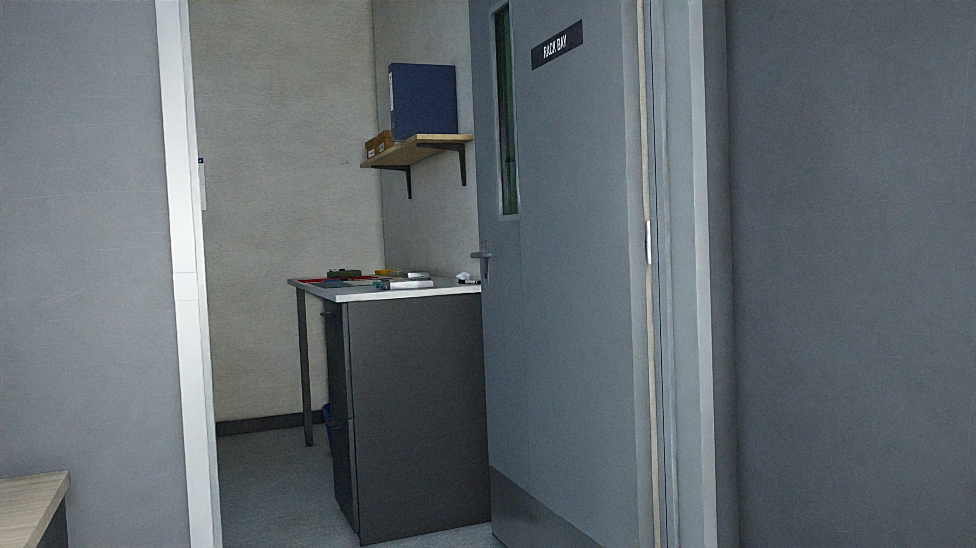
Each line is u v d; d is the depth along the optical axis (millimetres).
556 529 2147
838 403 1351
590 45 1806
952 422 1146
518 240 2281
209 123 4185
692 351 1584
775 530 1523
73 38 1131
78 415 1150
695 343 1573
